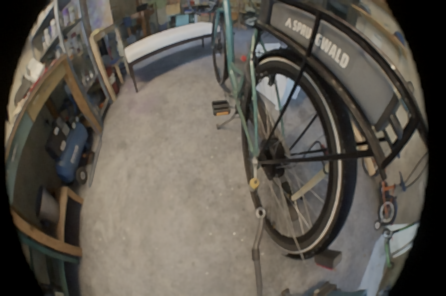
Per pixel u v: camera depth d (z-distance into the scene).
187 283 0.530
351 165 0.158
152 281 0.511
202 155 0.950
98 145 0.983
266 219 0.611
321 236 0.229
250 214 0.741
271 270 0.559
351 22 1.219
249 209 0.757
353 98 0.117
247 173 0.825
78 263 0.404
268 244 0.643
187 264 0.590
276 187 0.825
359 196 0.711
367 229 0.524
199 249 0.638
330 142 0.215
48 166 0.547
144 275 0.523
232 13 3.443
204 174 0.876
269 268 0.567
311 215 0.706
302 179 0.847
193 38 1.433
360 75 0.088
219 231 0.693
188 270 0.572
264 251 0.623
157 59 1.939
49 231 0.288
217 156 0.947
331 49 0.125
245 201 0.784
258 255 0.347
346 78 0.116
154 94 1.353
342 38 0.095
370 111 0.085
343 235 0.579
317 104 0.237
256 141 0.499
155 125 1.102
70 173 0.610
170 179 0.852
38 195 0.254
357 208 0.659
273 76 0.456
